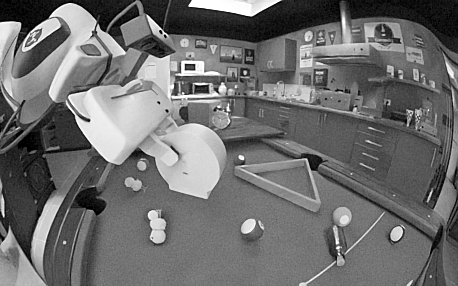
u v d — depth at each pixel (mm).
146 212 355
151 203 453
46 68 118
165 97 301
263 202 477
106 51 160
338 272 232
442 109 768
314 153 741
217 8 2521
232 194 517
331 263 258
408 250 189
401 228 234
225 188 549
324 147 2092
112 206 416
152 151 192
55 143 2573
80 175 480
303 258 285
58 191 1460
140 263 263
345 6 1599
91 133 129
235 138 863
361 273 209
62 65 113
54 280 96
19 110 102
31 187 944
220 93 3758
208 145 209
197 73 3499
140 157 760
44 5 582
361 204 425
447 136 700
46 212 1062
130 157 754
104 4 1698
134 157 757
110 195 463
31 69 92
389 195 382
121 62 187
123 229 343
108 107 135
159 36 166
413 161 1010
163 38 184
